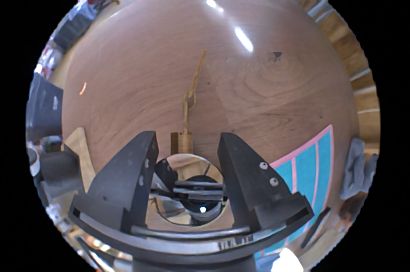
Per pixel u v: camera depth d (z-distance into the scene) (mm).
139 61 130
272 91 127
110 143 126
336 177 119
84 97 129
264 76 128
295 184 118
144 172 66
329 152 119
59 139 727
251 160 76
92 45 135
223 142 97
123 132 126
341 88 127
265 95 127
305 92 127
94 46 134
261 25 131
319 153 119
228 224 121
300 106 126
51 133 421
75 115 128
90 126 127
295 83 127
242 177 63
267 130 125
